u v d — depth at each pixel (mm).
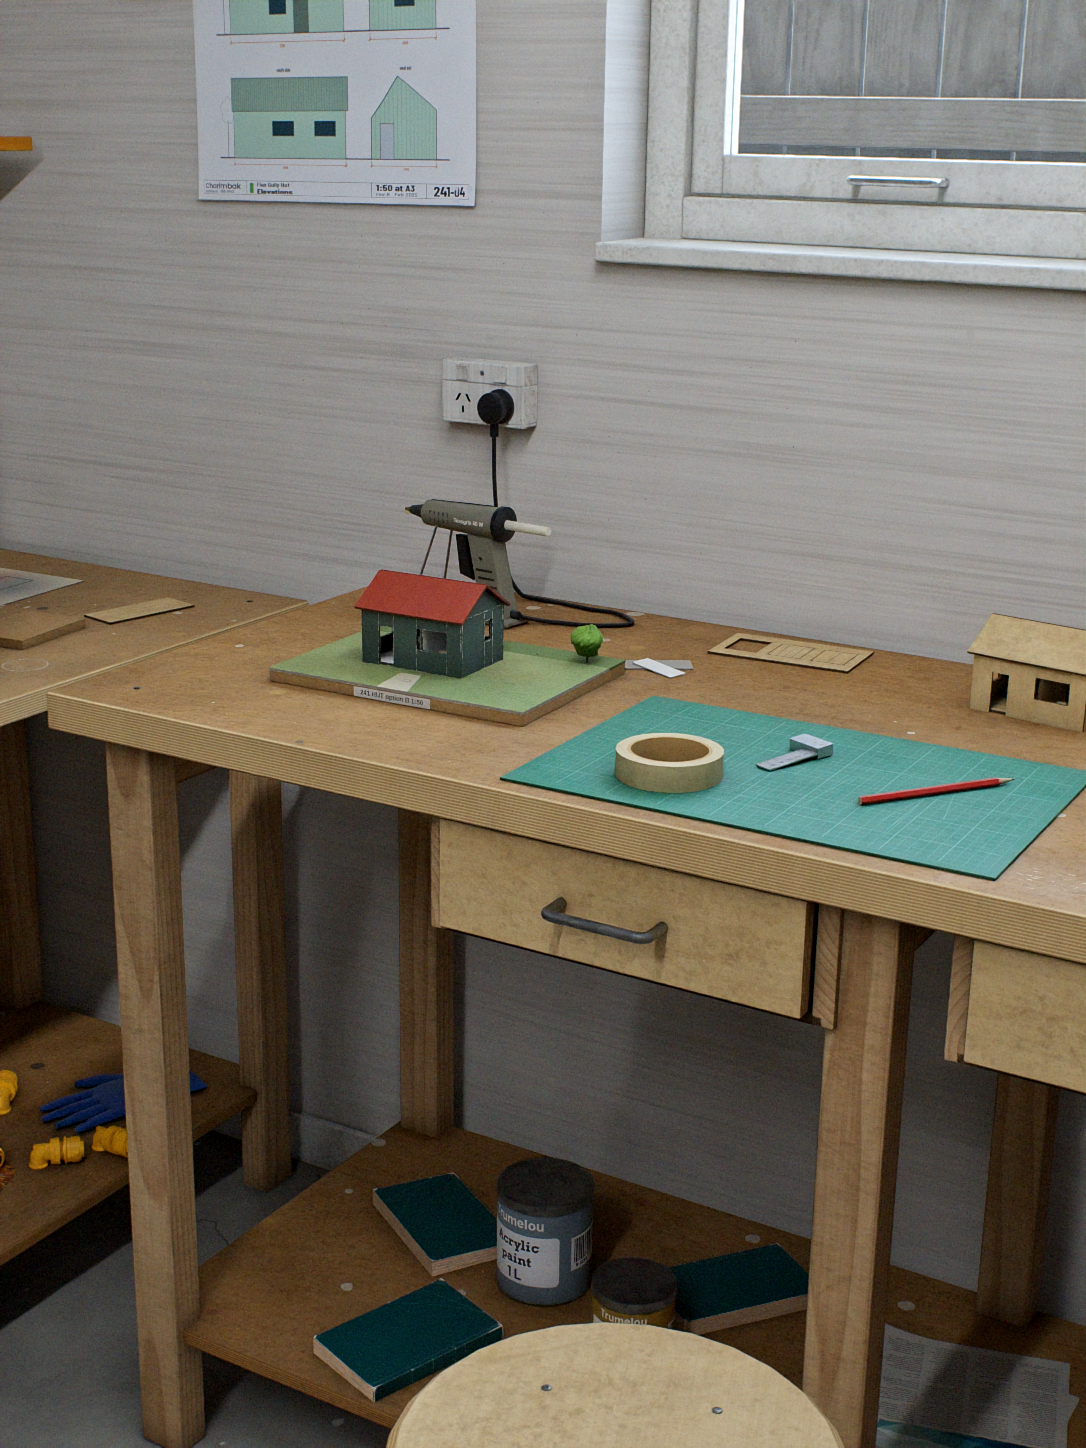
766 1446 1318
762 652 2157
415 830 2506
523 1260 2244
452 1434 1325
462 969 2637
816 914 1646
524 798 1713
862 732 1887
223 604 2545
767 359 2188
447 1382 1378
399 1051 2733
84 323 2693
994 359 2057
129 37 2530
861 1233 1693
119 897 2063
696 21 2257
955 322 2068
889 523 2163
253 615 2493
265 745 1853
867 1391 1741
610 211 2263
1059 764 1812
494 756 1811
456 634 1988
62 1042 2871
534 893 1746
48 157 2651
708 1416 1347
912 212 2164
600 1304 2115
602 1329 1441
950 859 1571
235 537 2651
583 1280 2273
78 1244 2656
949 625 2157
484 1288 2291
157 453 2684
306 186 2441
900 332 2102
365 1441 2274
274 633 2217
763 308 2175
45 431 2782
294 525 2593
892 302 2098
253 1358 2158
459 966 2639
